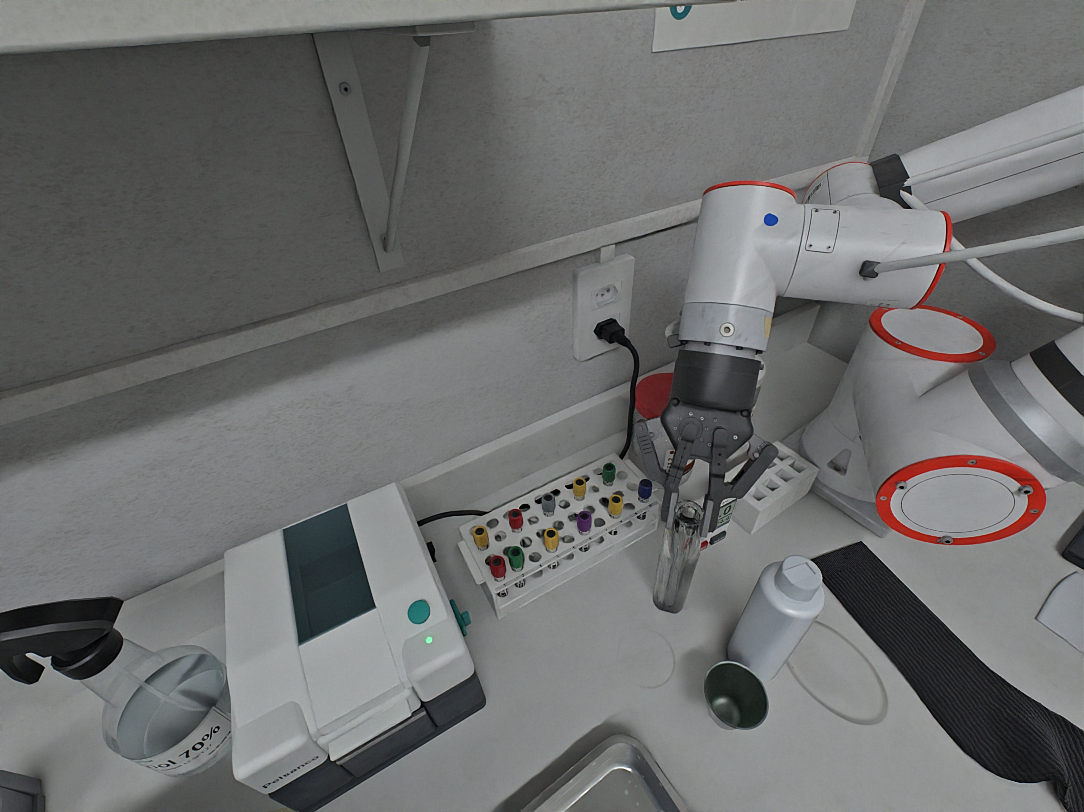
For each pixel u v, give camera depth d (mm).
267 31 130
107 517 427
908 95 656
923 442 417
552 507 548
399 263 434
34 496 388
